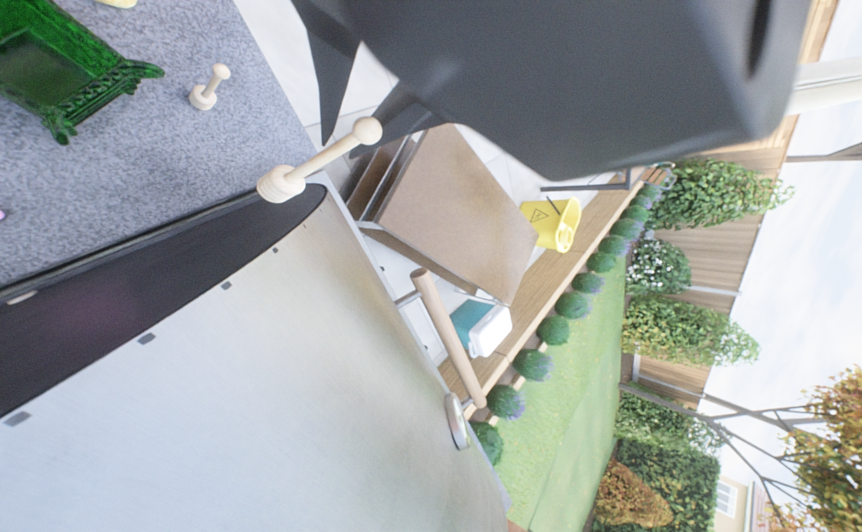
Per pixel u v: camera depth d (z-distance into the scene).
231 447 0.132
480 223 1.513
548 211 2.420
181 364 0.116
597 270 3.088
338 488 0.185
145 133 0.301
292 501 0.158
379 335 0.248
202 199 0.344
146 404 0.108
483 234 1.551
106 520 0.102
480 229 1.523
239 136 0.357
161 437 0.112
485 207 1.518
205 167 0.340
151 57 0.294
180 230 0.311
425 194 1.206
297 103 1.206
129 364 0.104
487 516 0.445
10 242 0.256
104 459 0.100
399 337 0.295
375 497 0.214
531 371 2.183
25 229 0.261
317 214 0.206
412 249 1.593
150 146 0.306
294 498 0.159
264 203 0.314
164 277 0.167
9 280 0.260
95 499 0.099
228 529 0.134
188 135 0.325
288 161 0.401
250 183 0.375
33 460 0.088
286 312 0.159
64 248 0.278
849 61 1.787
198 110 0.326
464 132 1.942
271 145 0.383
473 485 0.410
